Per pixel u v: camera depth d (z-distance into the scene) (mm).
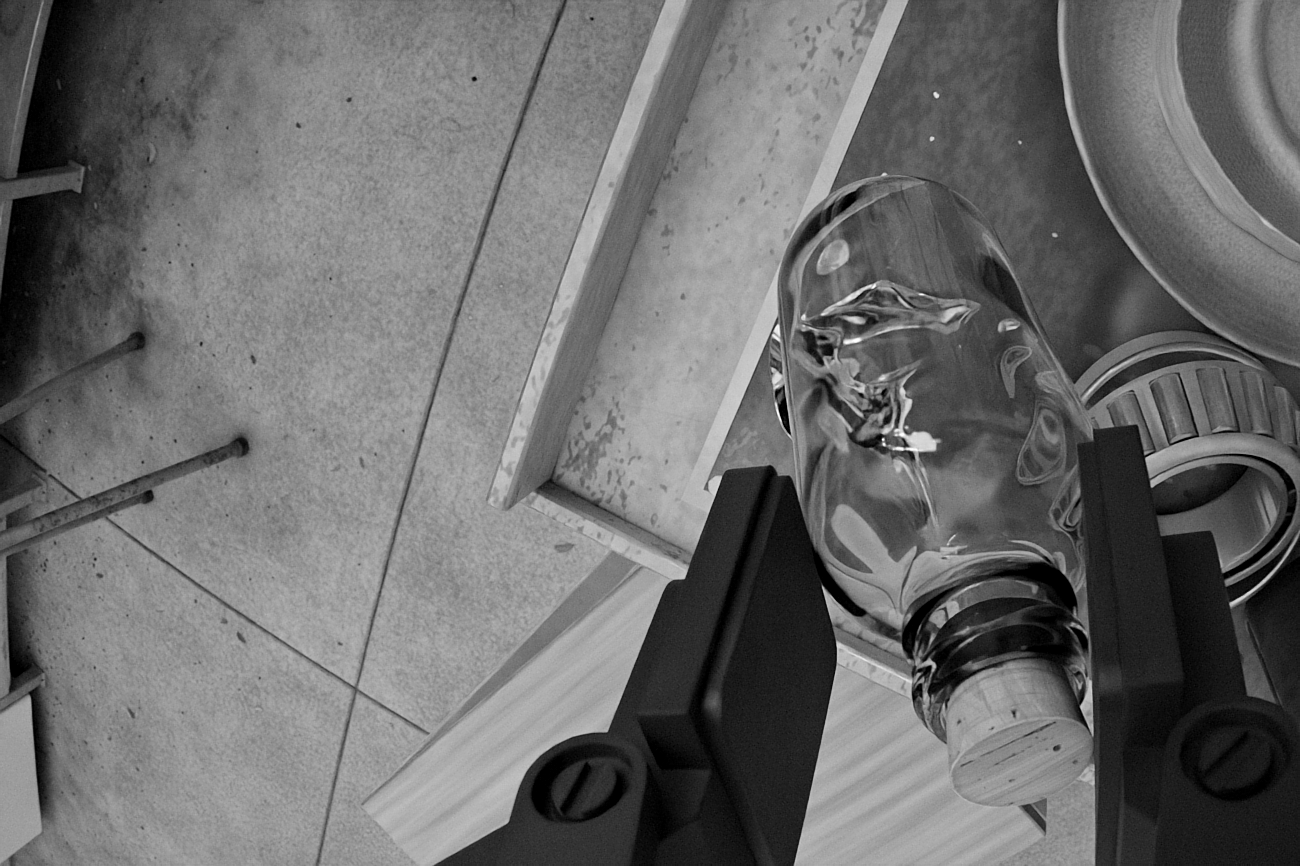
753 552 105
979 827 601
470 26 1299
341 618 1676
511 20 1279
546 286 1378
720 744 90
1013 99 404
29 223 1684
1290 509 369
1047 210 414
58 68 1558
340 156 1420
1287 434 340
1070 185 407
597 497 534
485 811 727
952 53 406
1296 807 60
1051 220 415
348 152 1414
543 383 464
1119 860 78
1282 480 349
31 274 1718
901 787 610
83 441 1786
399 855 1820
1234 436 334
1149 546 85
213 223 1530
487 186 1361
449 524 1543
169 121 1504
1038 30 391
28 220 1683
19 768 2100
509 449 479
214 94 1460
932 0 402
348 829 1846
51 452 1834
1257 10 273
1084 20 373
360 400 1530
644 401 510
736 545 105
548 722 681
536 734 687
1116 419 364
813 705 117
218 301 1570
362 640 1674
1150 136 385
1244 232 381
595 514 525
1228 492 406
